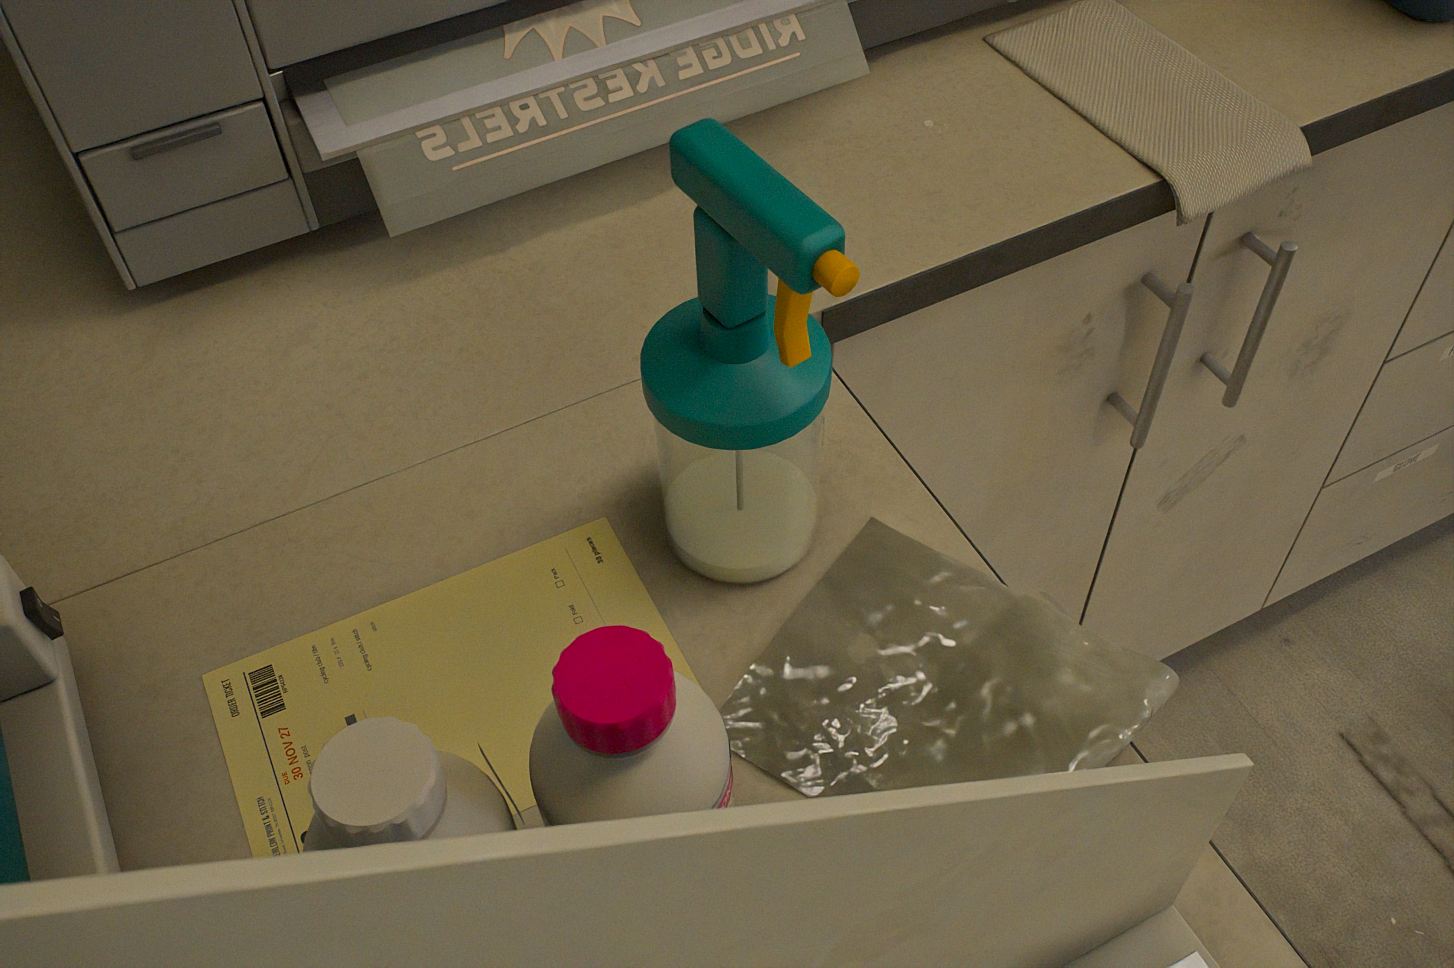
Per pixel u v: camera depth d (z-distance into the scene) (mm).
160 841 607
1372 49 969
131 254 796
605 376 784
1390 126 1006
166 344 812
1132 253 964
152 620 684
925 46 988
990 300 924
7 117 965
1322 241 1077
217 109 759
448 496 730
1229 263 1035
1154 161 889
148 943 224
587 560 700
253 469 746
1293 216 1030
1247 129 908
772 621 673
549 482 734
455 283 839
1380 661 1686
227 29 729
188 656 670
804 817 319
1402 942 1463
